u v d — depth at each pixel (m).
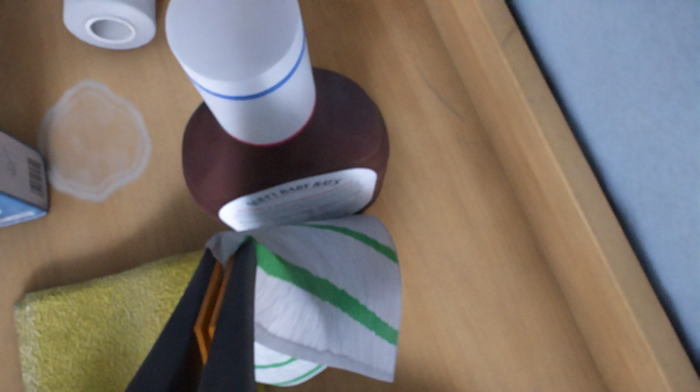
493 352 0.360
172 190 0.390
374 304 0.259
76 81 0.412
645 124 0.269
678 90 0.239
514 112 0.338
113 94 0.409
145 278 0.350
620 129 0.291
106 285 0.360
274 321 0.146
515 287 0.371
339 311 0.189
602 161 0.319
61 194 0.389
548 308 0.367
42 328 0.354
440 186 0.390
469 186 0.389
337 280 0.201
